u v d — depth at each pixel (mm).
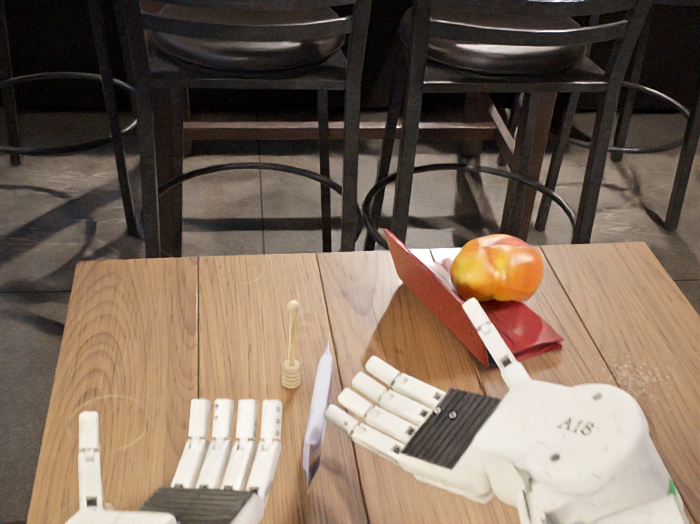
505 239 1067
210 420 904
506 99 3273
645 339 1048
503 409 623
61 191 2712
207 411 691
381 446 733
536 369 994
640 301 1110
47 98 3101
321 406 851
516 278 1030
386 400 766
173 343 1000
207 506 605
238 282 1102
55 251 2448
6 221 2560
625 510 538
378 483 847
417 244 2565
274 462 658
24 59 3012
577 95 2432
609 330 1058
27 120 3094
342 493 834
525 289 1042
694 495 853
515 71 1777
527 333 1017
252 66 1729
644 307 1100
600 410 575
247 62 1723
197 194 2737
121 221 2590
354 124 1796
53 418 896
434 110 3324
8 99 2696
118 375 953
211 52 1724
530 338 1009
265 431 668
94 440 666
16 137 2773
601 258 1186
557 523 568
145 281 1094
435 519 815
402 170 1850
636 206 2806
